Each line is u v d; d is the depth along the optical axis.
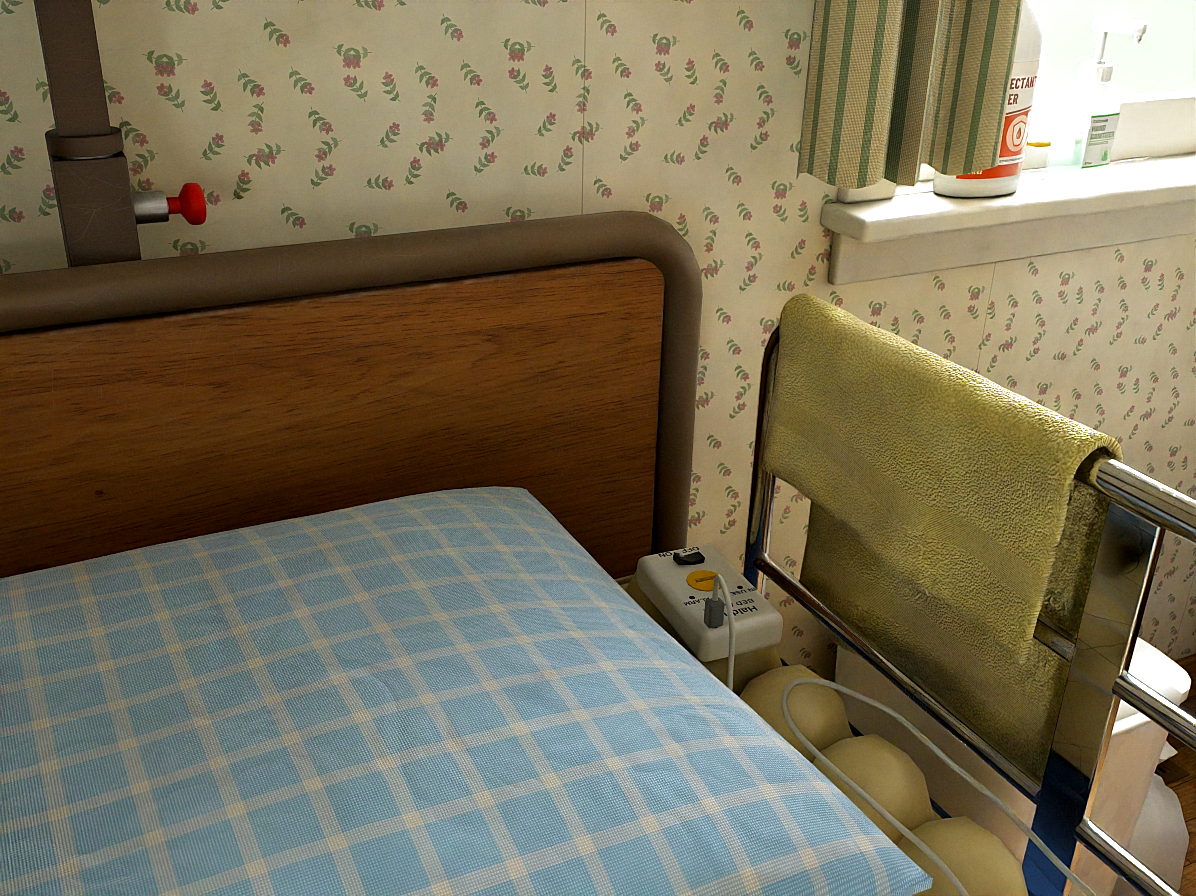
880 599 0.941
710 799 0.560
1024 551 0.729
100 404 0.816
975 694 0.849
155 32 0.849
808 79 1.038
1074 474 0.688
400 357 0.904
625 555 1.086
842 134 1.051
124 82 0.853
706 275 1.151
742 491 1.287
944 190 1.206
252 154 0.913
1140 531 0.670
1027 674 0.800
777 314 1.210
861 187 1.069
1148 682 1.209
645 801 0.550
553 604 0.685
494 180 1.012
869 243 1.208
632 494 1.061
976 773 1.186
